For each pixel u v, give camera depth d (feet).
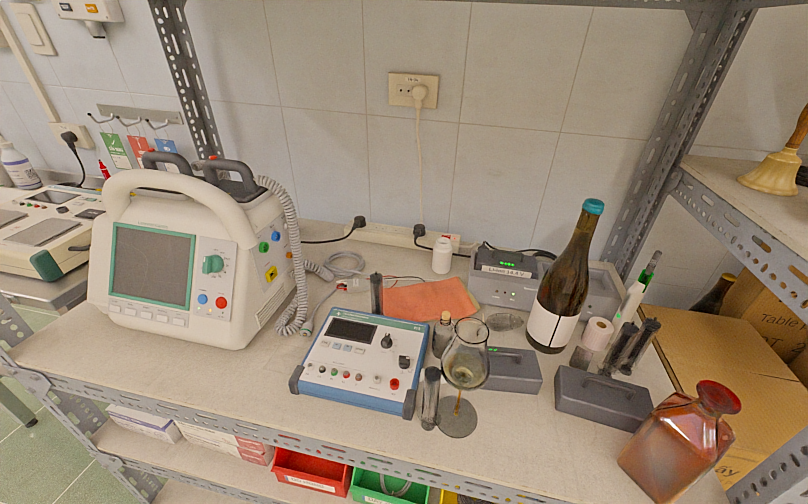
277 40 2.751
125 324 1.992
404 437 1.644
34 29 3.084
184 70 2.829
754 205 1.702
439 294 2.498
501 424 1.719
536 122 2.678
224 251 1.835
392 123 2.918
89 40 3.084
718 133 2.466
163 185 1.722
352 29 2.596
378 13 2.504
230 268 1.834
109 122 3.520
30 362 1.905
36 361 1.912
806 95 2.250
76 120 3.594
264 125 3.176
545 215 3.076
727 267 2.985
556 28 2.334
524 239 3.251
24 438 4.217
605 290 2.421
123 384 1.816
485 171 2.974
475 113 2.736
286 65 2.841
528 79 2.532
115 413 2.424
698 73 2.158
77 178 3.845
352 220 3.209
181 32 2.706
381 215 3.440
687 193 2.174
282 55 2.805
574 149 2.726
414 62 2.629
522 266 2.529
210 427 1.845
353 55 2.693
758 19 2.103
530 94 2.582
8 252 2.388
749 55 2.202
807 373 2.645
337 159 3.207
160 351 2.004
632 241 2.702
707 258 2.979
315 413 1.726
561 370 1.855
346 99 2.889
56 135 3.660
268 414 1.711
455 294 2.476
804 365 2.676
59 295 2.381
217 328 1.871
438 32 2.490
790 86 2.242
